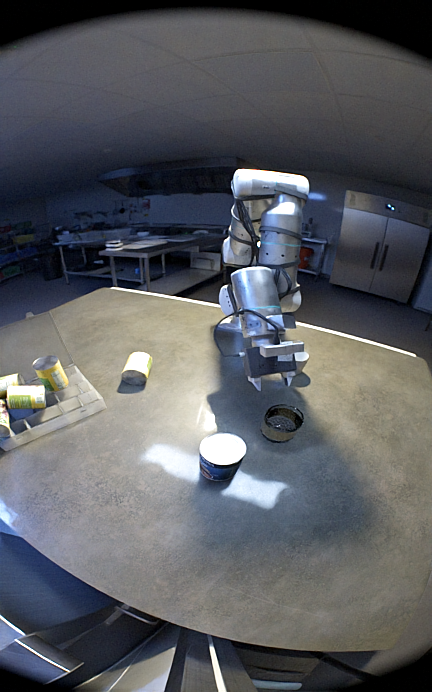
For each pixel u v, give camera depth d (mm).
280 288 666
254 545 381
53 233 6487
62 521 402
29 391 594
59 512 421
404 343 2495
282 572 318
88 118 1063
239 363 905
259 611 236
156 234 4729
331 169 2843
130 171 3691
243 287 574
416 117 486
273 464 561
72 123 1092
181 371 862
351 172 2718
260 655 232
